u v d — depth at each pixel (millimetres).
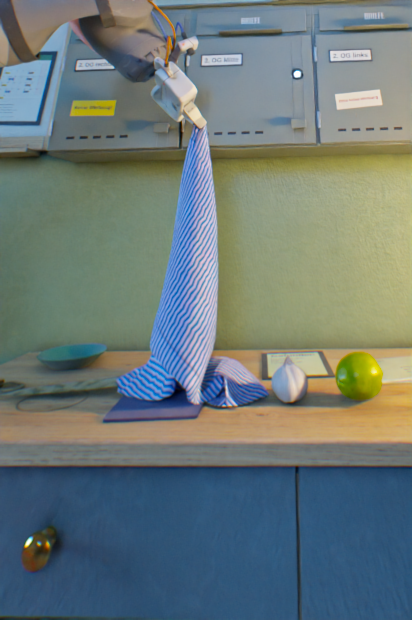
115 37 747
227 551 462
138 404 589
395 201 976
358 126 915
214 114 941
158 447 490
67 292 936
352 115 925
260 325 895
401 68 961
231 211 985
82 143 930
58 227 990
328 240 951
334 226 962
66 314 920
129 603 450
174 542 466
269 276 929
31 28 656
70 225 990
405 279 915
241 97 953
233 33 1022
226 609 445
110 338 899
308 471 484
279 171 1015
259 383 632
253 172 1017
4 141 1053
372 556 455
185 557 461
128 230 980
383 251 938
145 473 490
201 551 463
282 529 466
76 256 964
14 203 1016
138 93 968
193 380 580
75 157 978
